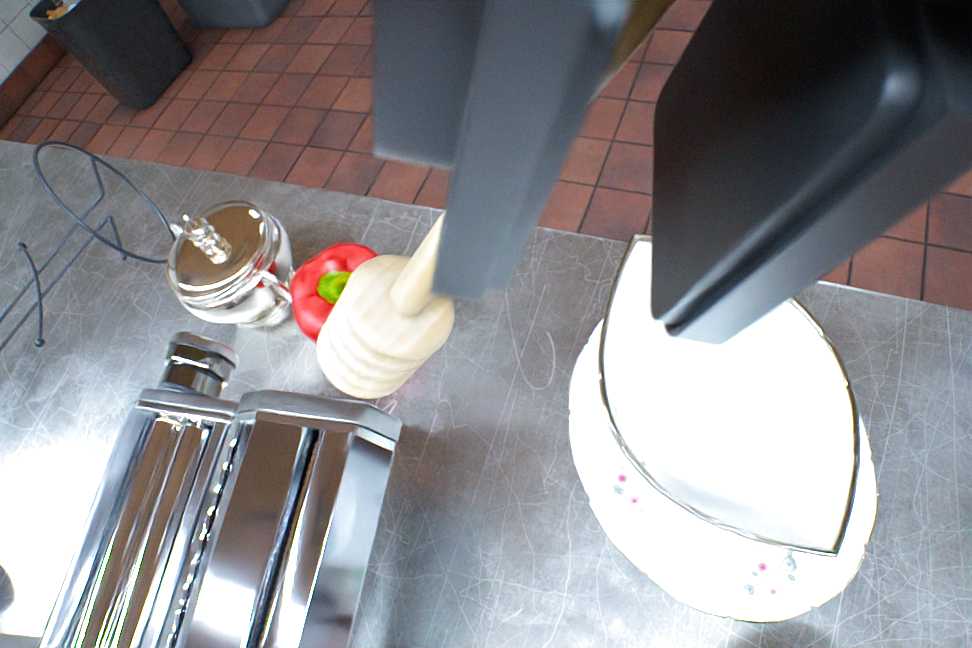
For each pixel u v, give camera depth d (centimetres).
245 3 242.5
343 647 30.2
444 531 43.8
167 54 243.9
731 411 39.9
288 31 246.4
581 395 44.4
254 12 246.0
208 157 218.8
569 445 42.8
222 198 67.1
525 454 45.1
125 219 70.1
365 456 33.7
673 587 36.7
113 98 260.1
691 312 6.1
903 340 41.8
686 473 38.5
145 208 70.0
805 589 34.7
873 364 41.6
